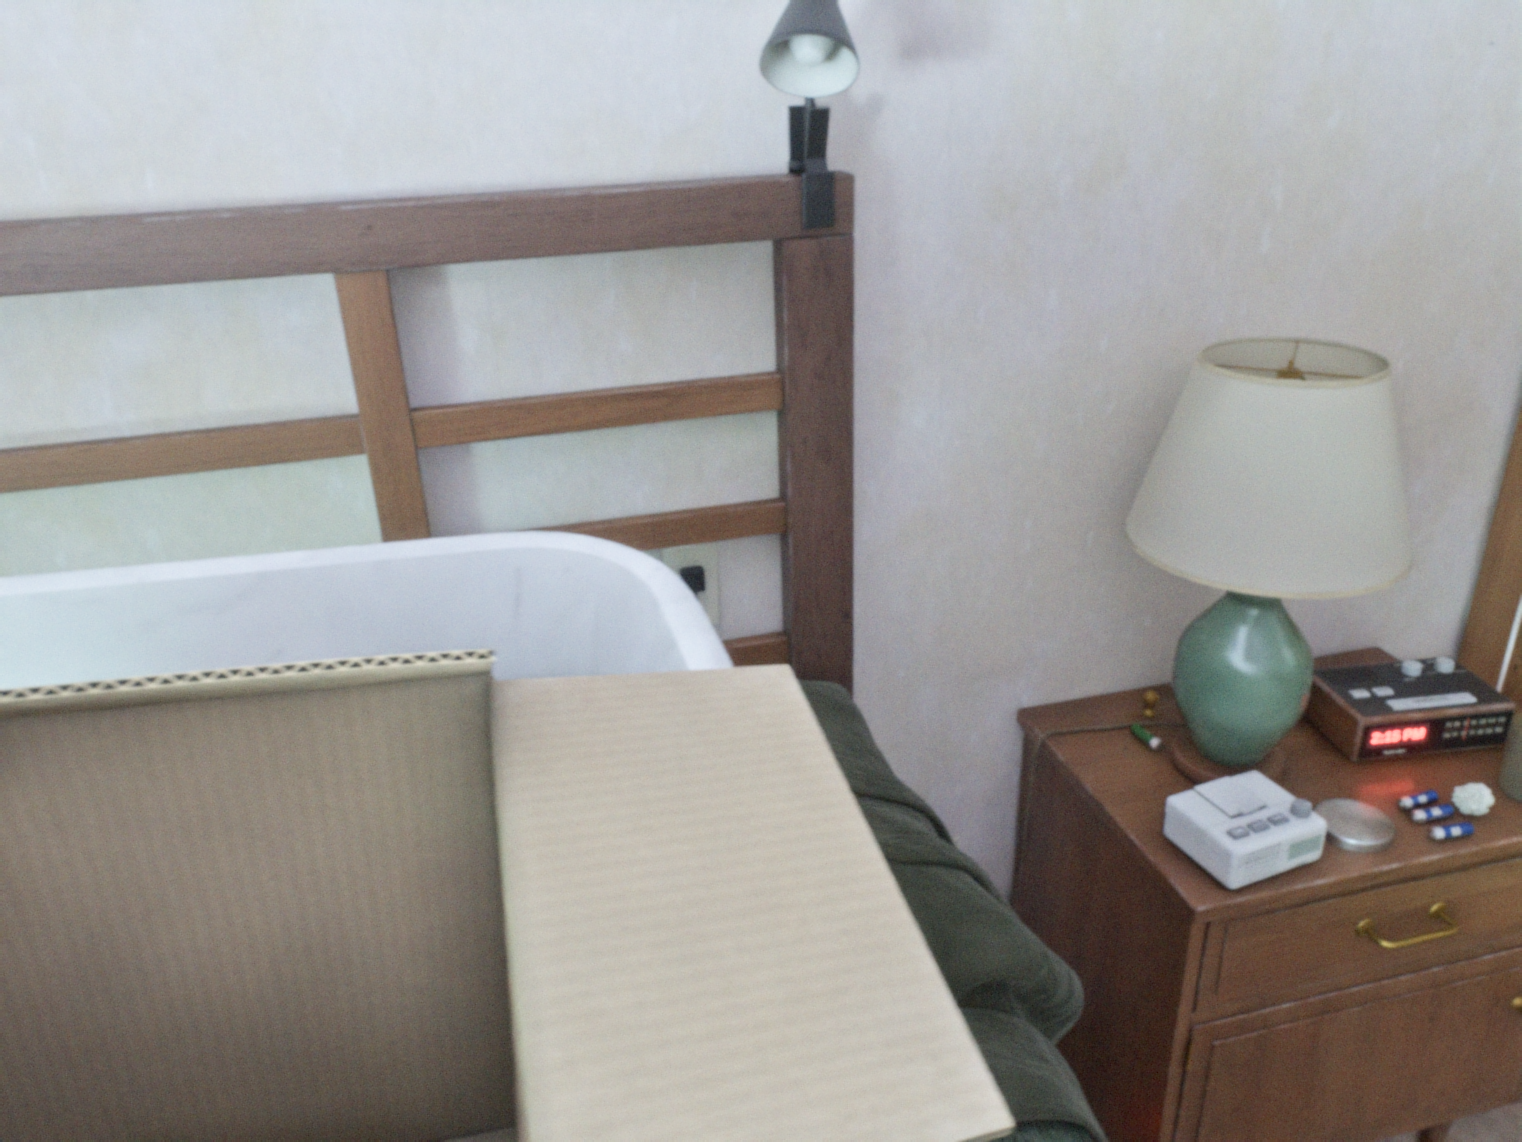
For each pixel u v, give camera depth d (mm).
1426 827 1381
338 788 508
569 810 430
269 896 526
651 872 405
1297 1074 1456
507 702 485
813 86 1100
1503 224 1546
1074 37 1303
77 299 1155
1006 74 1300
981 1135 325
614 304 1290
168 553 1275
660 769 454
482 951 575
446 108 1170
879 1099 332
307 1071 584
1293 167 1435
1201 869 1325
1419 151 1471
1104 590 1619
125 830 492
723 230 1213
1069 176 1366
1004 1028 1016
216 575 571
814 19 1023
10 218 1114
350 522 1312
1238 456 1244
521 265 1248
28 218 1118
